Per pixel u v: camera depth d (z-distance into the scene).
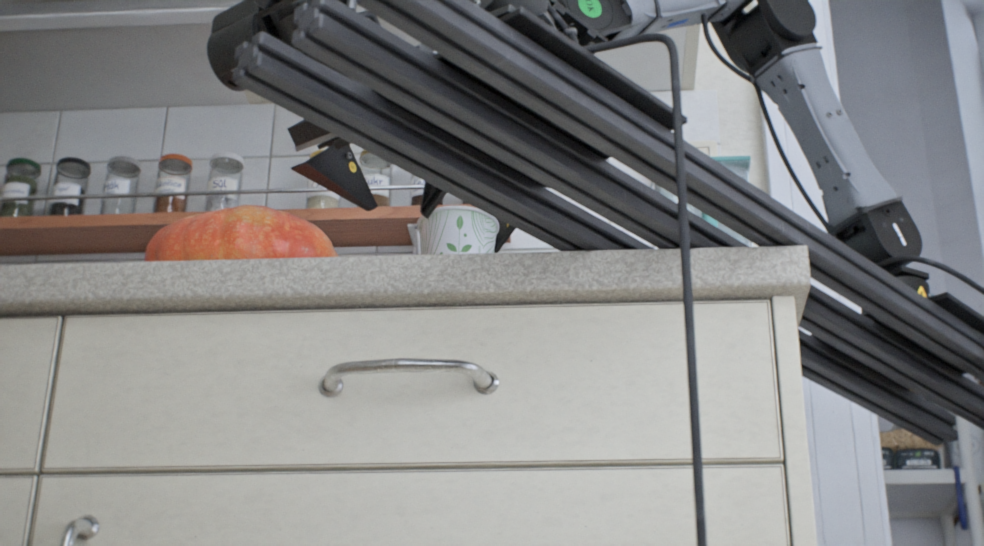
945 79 3.350
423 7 0.907
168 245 1.302
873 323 1.393
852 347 1.385
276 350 1.199
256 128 1.983
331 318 1.209
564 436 1.148
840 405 1.735
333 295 1.199
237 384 1.188
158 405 1.185
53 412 1.189
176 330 1.214
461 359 1.184
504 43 0.969
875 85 3.405
